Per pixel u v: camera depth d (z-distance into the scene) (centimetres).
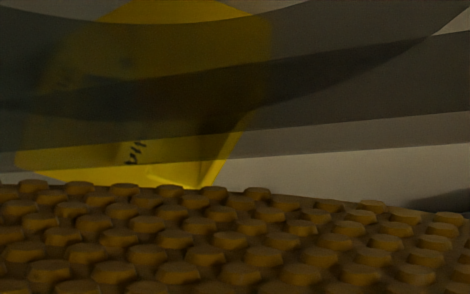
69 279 5.6
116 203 7.5
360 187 26.9
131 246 6.5
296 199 8.2
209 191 8.3
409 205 27.5
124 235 6.5
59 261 5.7
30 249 5.9
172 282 5.7
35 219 6.7
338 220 7.8
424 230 7.7
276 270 6.2
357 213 7.8
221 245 6.6
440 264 6.6
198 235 6.9
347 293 5.6
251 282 5.8
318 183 26.7
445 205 27.6
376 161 26.2
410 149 26.0
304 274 5.9
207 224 7.0
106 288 5.5
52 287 5.4
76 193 7.9
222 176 26.3
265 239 6.8
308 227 7.2
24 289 5.1
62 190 8.0
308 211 7.8
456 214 8.1
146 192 8.3
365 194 27.1
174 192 8.2
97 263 6.0
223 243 6.6
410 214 8.0
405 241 7.3
